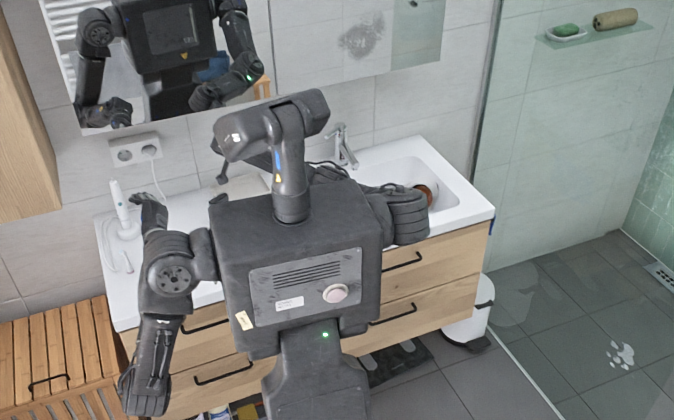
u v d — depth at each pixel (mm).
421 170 2015
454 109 2127
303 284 1051
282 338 1151
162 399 1192
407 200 1117
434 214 1786
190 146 1814
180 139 1787
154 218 1420
